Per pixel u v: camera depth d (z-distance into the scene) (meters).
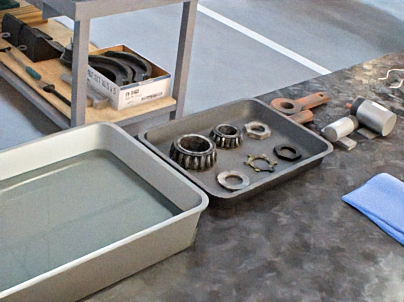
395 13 5.857
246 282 1.091
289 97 1.719
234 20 5.036
